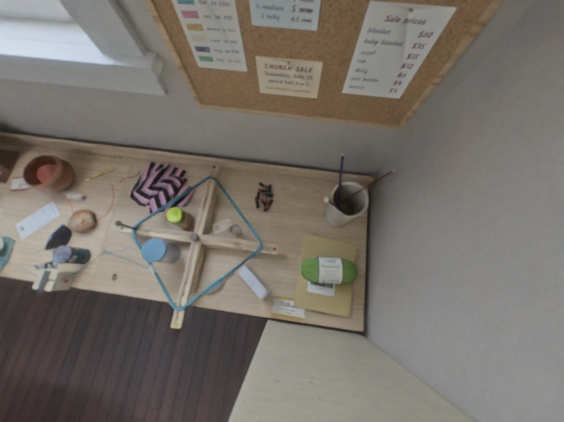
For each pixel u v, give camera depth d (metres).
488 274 0.390
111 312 1.713
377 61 0.488
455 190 0.497
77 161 1.085
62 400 1.560
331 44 0.469
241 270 0.861
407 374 0.512
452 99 0.547
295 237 0.968
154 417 1.525
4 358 1.636
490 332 0.373
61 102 0.809
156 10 0.450
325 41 0.465
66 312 1.717
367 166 0.937
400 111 0.615
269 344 0.585
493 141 0.414
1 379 1.600
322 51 0.486
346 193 0.909
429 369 0.507
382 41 0.448
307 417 0.297
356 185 0.822
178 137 0.926
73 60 0.553
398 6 0.390
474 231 0.431
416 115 0.636
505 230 0.369
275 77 0.564
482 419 0.368
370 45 0.458
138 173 1.060
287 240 0.965
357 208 0.896
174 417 1.524
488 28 0.413
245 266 0.868
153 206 0.975
